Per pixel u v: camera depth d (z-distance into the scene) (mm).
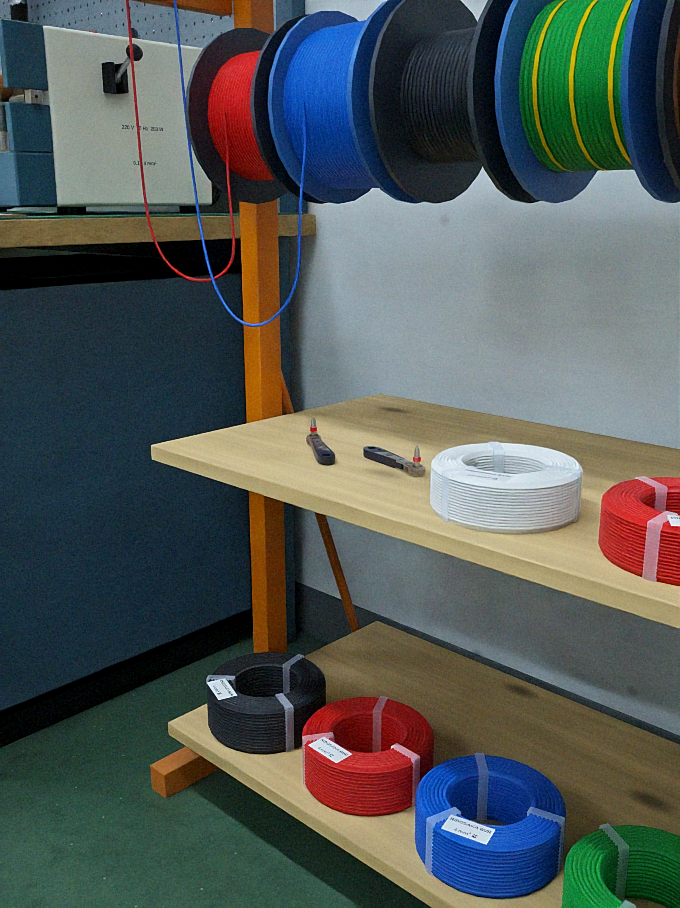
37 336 1306
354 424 1254
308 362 1631
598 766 1158
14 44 1201
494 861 924
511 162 818
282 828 1226
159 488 1513
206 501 1593
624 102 713
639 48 709
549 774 1142
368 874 1141
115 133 1330
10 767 1360
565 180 884
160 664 1611
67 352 1345
